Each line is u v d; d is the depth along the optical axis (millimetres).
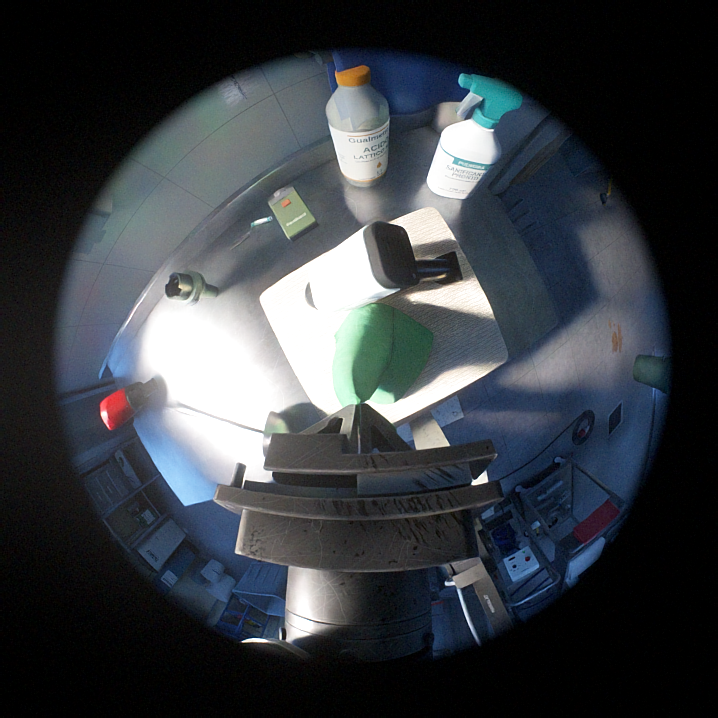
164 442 469
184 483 486
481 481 412
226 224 361
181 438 458
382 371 246
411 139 323
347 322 332
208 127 149
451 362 381
